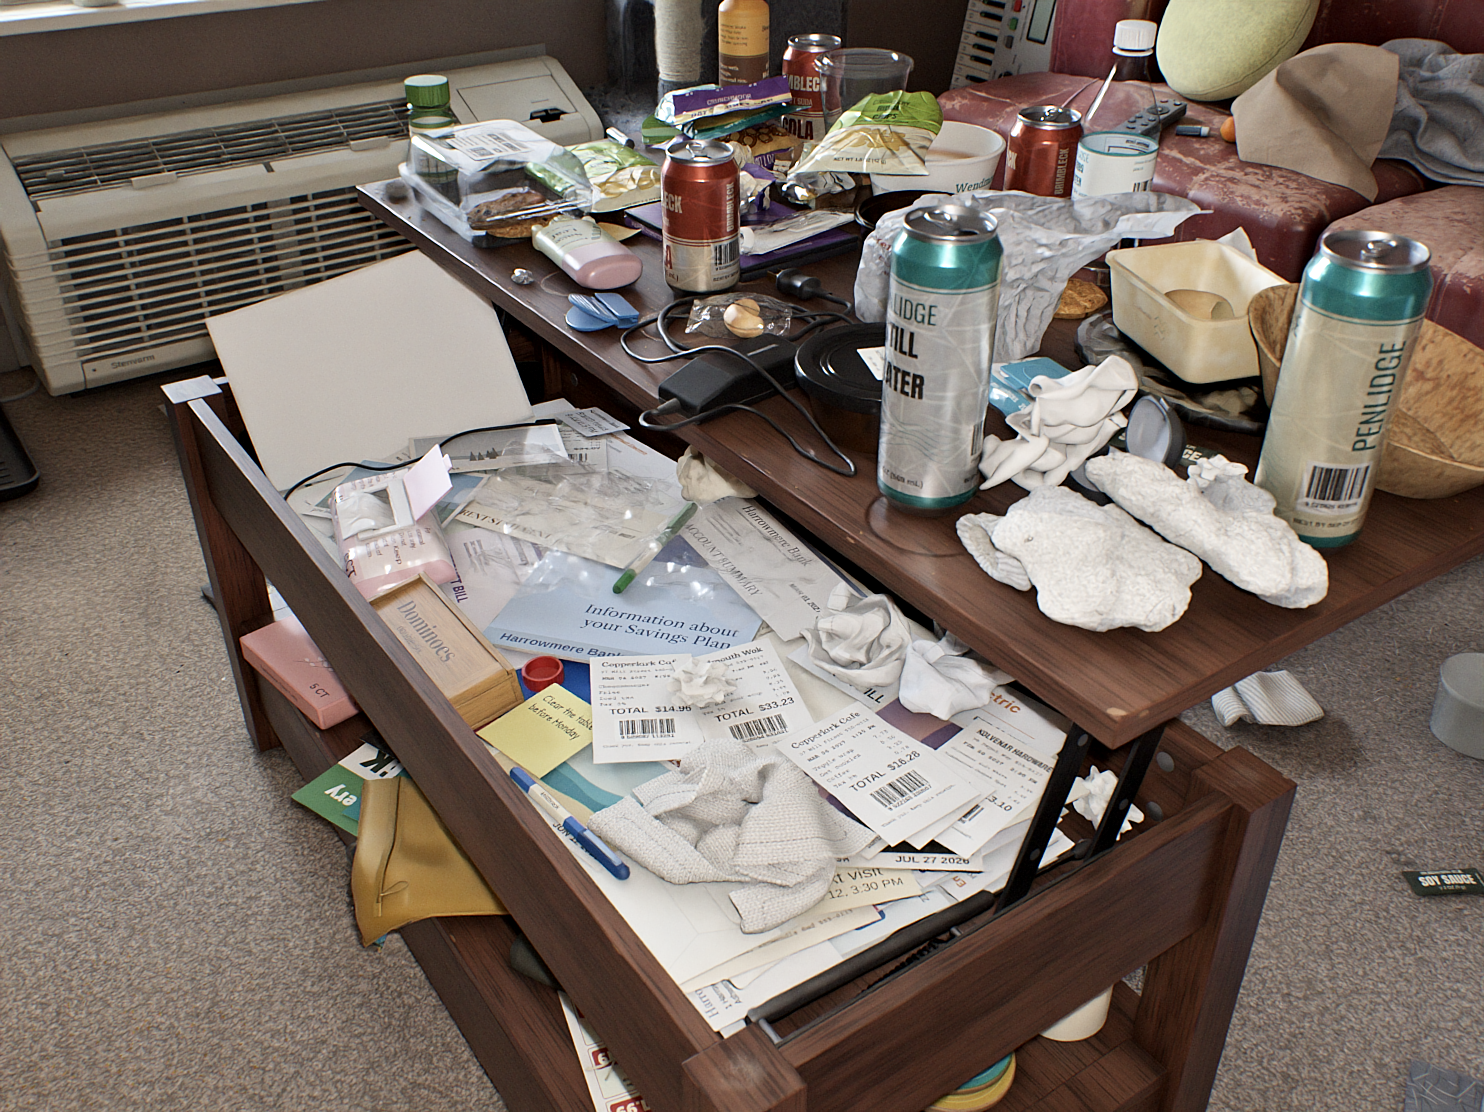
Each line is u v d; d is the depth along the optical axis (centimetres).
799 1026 87.4
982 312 80.6
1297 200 197.6
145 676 175.2
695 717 102.9
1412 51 218.1
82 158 229.0
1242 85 222.3
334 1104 123.6
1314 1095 124.6
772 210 133.4
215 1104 123.7
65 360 230.4
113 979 135.4
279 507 120.8
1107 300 118.3
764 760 90.5
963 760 97.6
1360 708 170.0
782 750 98.6
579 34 283.4
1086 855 91.6
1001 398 99.1
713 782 89.1
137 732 166.1
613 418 149.7
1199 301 102.5
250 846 150.2
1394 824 153.2
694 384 99.8
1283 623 78.8
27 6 231.9
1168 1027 102.7
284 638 145.0
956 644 101.9
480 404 147.0
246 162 238.7
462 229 133.0
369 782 124.8
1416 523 87.9
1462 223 185.5
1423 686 173.6
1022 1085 103.2
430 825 121.0
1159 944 93.0
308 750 142.3
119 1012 132.1
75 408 237.2
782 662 109.4
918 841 90.9
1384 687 173.4
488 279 122.5
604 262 118.3
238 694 161.8
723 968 84.4
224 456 130.7
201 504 143.7
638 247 129.0
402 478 127.7
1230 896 93.1
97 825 153.0
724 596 116.9
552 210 133.5
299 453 140.8
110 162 230.4
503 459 137.8
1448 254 180.2
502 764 100.1
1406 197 196.4
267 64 251.6
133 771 160.3
